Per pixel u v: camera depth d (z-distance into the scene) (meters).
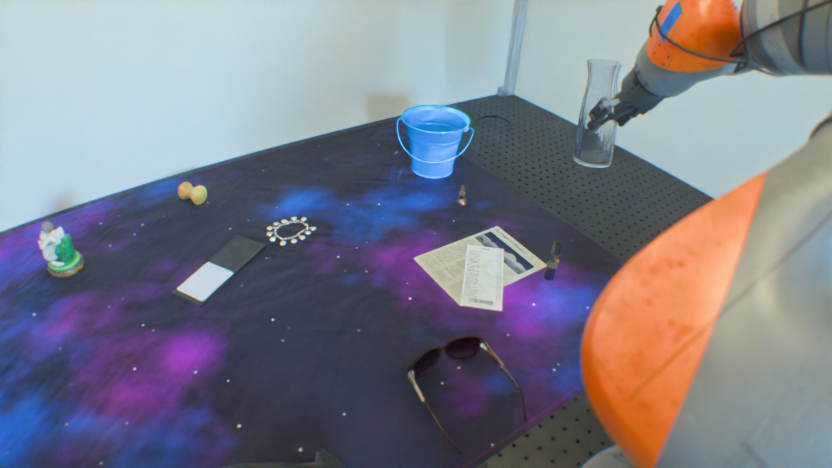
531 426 0.655
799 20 0.420
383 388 0.697
